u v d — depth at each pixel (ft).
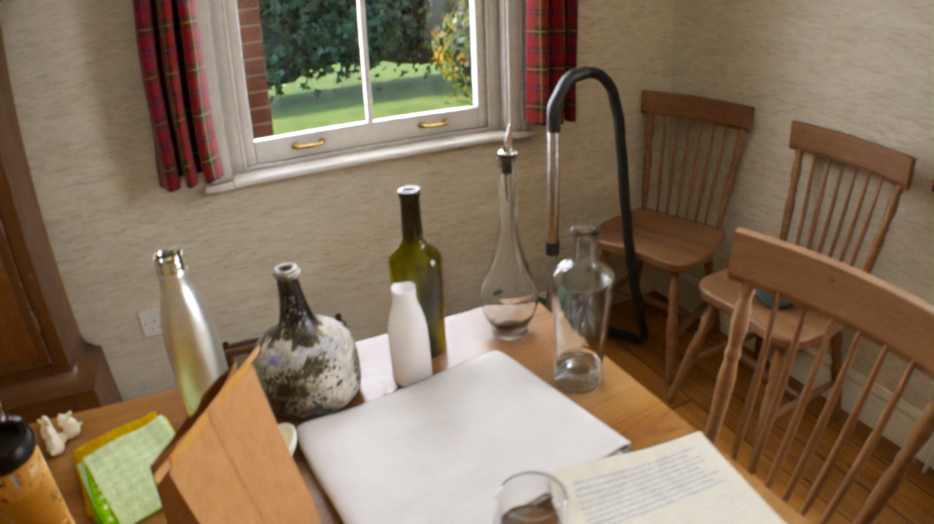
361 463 2.109
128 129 4.618
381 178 5.939
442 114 6.193
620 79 6.851
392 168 5.954
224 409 1.336
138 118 4.629
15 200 3.778
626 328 7.529
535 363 2.787
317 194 5.685
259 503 1.412
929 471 4.642
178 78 4.325
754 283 2.964
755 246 2.891
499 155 2.640
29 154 4.242
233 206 5.330
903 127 4.548
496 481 2.041
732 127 6.347
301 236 5.761
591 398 2.526
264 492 1.445
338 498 1.940
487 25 6.003
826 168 5.248
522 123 6.381
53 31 4.000
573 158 6.950
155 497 1.927
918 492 4.439
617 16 6.509
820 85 5.284
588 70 5.201
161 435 2.177
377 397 2.582
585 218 7.369
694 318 6.606
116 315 5.114
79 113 4.355
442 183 6.278
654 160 7.569
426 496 1.979
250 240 5.526
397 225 6.213
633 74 6.913
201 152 4.607
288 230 5.675
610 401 2.499
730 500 1.919
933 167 4.351
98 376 4.685
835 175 5.376
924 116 4.322
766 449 5.308
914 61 4.273
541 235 7.143
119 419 2.385
